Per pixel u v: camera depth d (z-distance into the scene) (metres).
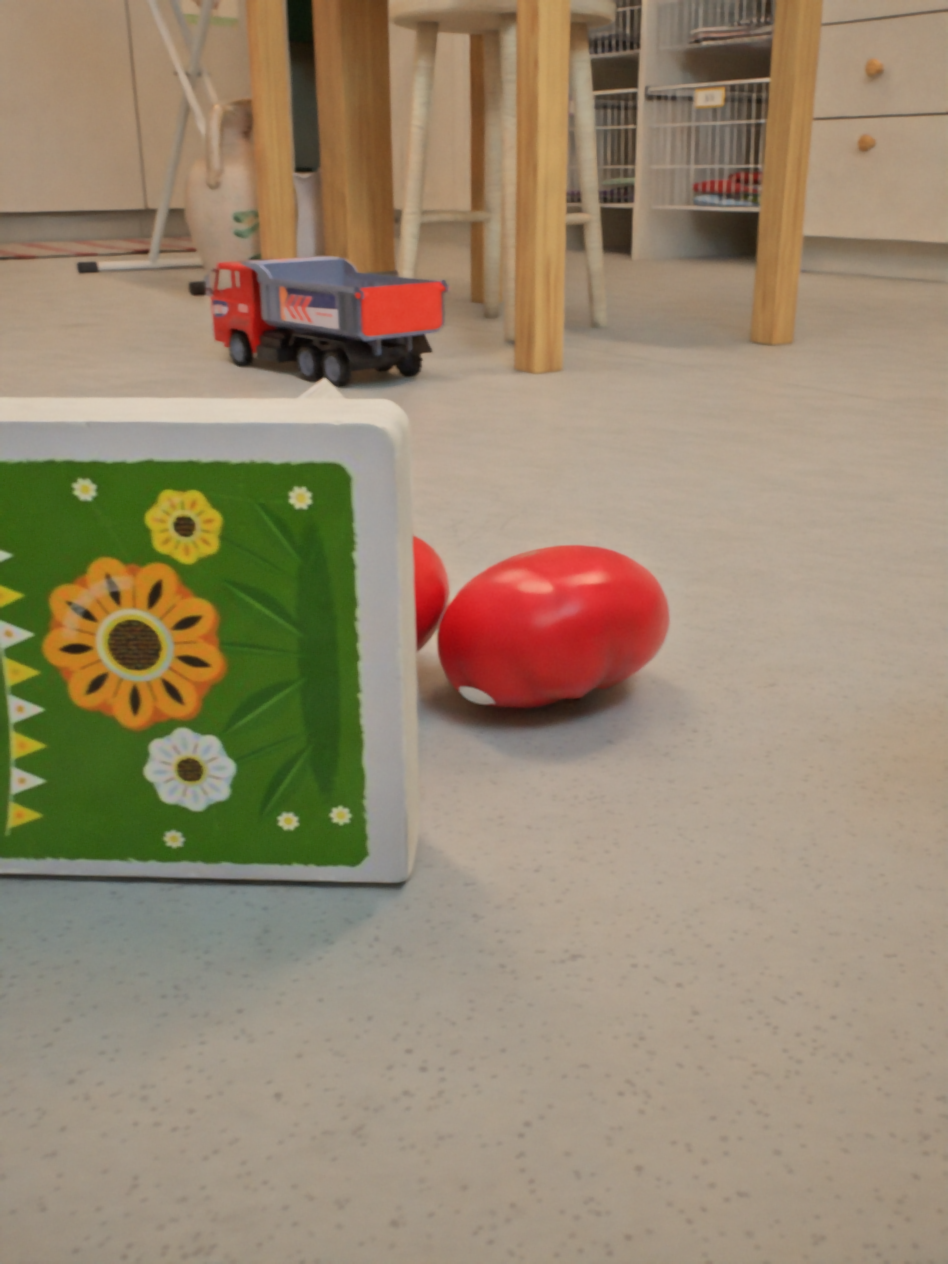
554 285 1.438
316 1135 0.312
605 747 0.521
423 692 0.576
